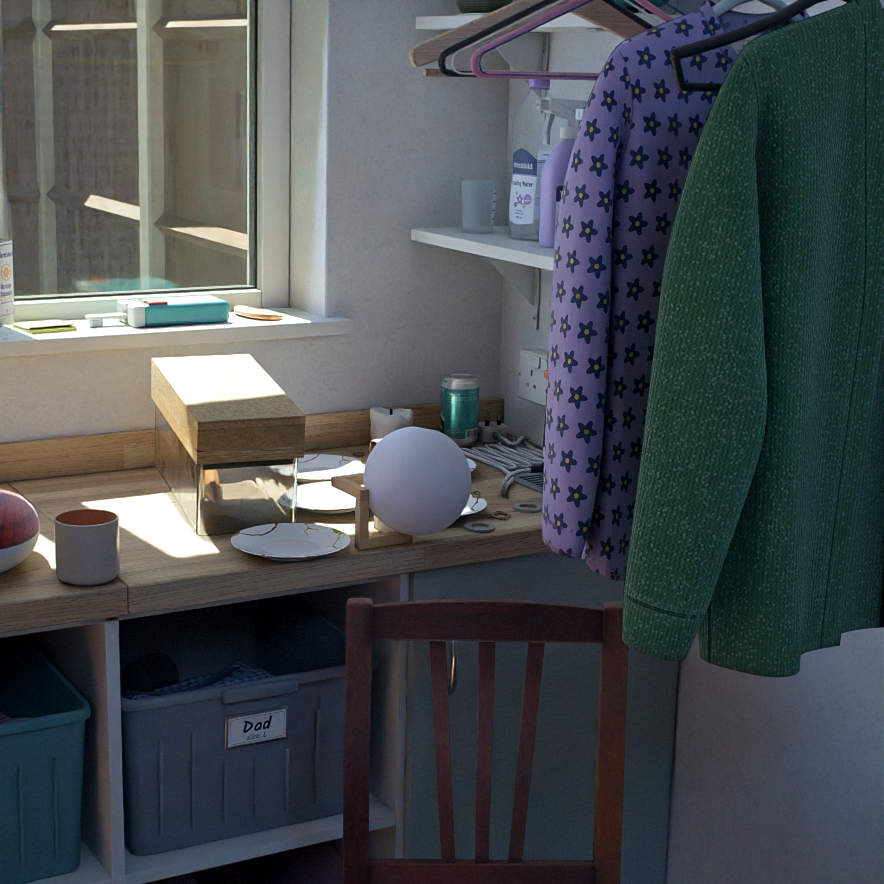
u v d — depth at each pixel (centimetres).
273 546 217.5
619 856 205.7
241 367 240.6
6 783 205.7
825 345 157.5
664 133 168.6
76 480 250.8
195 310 261.4
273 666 262.0
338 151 266.9
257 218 279.7
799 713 229.6
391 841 235.8
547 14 191.5
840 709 222.1
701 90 157.7
